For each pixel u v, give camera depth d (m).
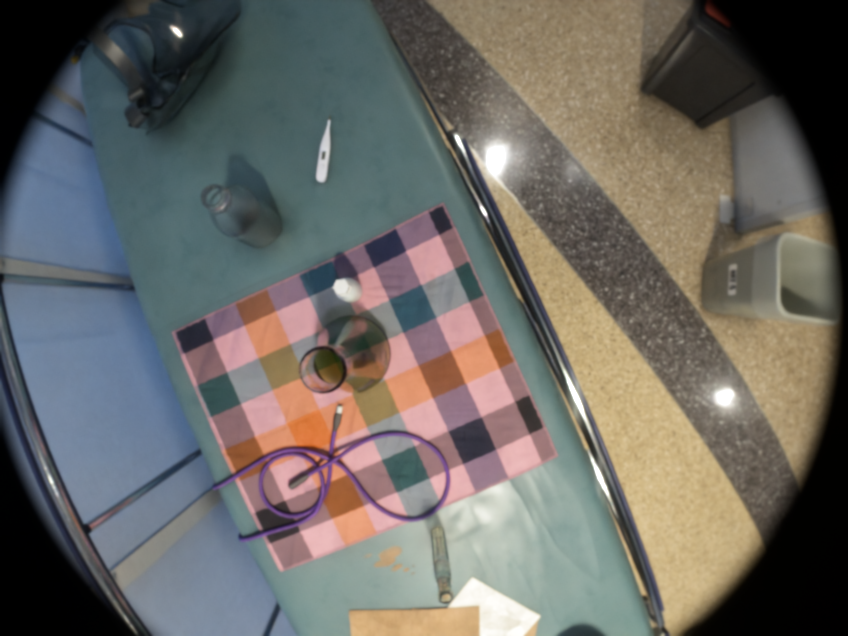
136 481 0.668
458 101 1.409
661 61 1.228
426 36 1.419
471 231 0.646
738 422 1.361
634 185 1.396
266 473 0.631
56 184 0.749
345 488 0.630
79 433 0.590
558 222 1.391
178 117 0.656
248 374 0.637
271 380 0.636
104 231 0.877
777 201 1.169
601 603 0.621
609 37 1.419
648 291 1.381
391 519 0.627
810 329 1.373
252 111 0.655
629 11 1.425
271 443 0.633
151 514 0.664
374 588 0.624
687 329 1.375
